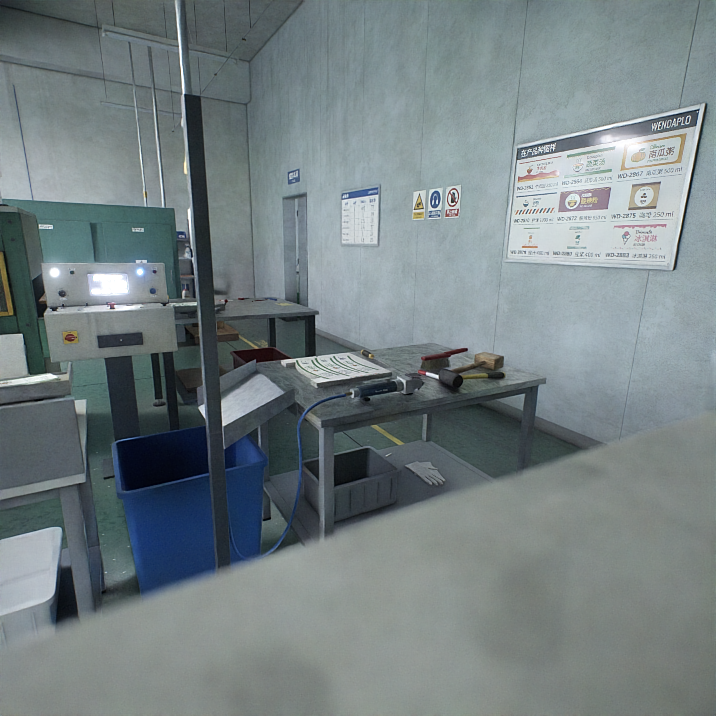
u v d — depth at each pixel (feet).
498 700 0.453
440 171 13.717
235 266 30.293
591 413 10.268
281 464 9.540
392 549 0.669
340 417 4.973
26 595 5.018
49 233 16.523
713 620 0.558
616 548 0.683
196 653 0.498
